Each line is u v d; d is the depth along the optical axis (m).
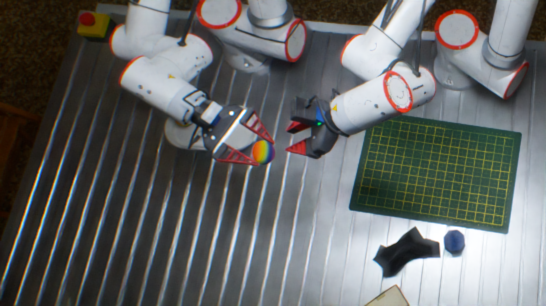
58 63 2.520
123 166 1.521
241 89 1.594
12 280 1.427
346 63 1.098
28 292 1.419
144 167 1.521
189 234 1.469
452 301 1.429
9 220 1.473
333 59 1.627
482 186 1.518
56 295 1.418
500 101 1.596
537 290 1.441
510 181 1.523
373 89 0.972
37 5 2.607
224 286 1.443
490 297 1.434
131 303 1.415
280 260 1.453
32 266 1.438
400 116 1.574
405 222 1.488
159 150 1.538
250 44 1.445
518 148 1.552
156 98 1.093
